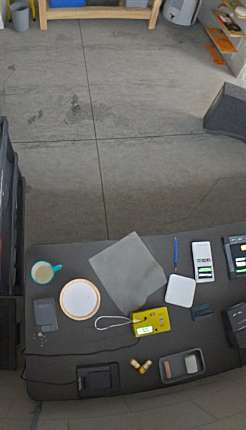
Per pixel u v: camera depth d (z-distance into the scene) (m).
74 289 0.837
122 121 2.286
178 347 0.734
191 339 0.747
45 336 0.778
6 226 1.289
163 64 2.755
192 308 0.801
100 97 2.456
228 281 0.866
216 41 2.661
